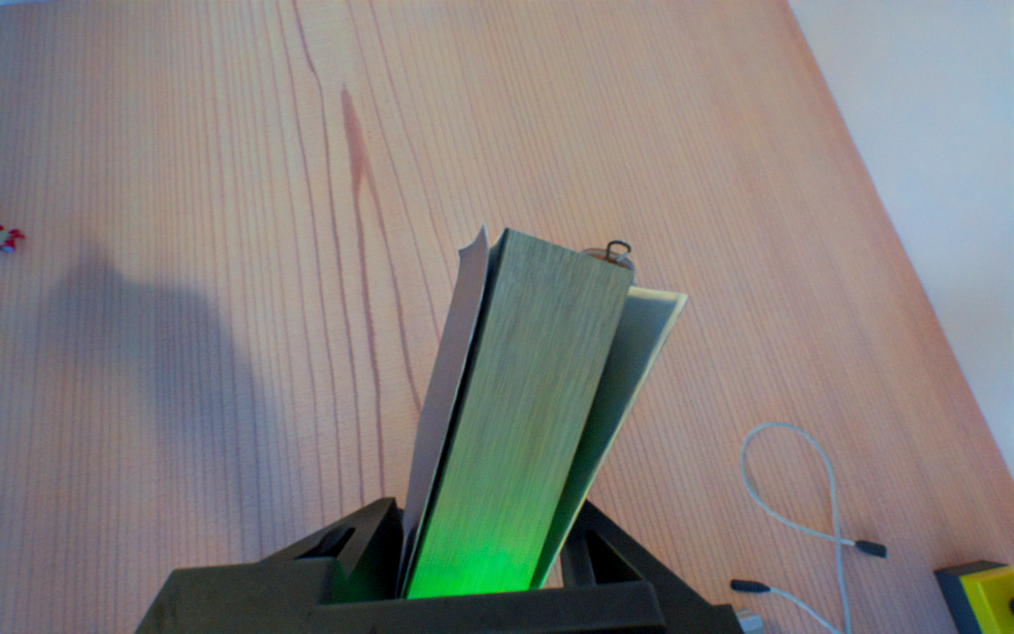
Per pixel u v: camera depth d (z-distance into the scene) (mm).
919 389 630
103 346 602
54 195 663
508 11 801
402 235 667
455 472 108
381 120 724
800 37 811
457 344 146
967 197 601
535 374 108
